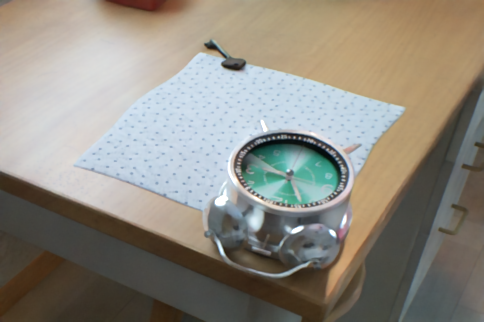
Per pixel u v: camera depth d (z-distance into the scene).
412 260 1.489
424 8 1.116
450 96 0.909
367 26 1.059
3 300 1.646
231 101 0.875
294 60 0.968
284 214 0.630
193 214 0.705
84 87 0.886
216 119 0.842
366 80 0.933
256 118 0.848
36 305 1.690
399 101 0.895
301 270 0.633
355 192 0.746
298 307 0.636
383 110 0.876
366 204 0.731
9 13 1.036
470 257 1.902
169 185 0.739
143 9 1.066
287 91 0.901
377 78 0.938
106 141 0.796
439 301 1.770
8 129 0.805
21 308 1.680
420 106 0.888
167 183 0.741
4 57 0.934
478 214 2.044
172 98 0.875
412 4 1.126
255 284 0.648
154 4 1.059
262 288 0.646
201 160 0.776
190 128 0.824
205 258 0.663
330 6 1.109
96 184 0.735
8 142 0.785
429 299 1.774
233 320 0.737
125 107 0.854
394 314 1.568
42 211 0.802
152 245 0.688
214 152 0.789
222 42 1.000
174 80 0.910
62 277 1.766
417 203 1.426
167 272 0.751
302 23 1.059
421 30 1.055
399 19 1.082
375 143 0.818
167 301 0.770
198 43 0.994
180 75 0.920
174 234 0.680
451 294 1.791
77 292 1.729
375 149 0.810
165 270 0.751
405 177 0.771
